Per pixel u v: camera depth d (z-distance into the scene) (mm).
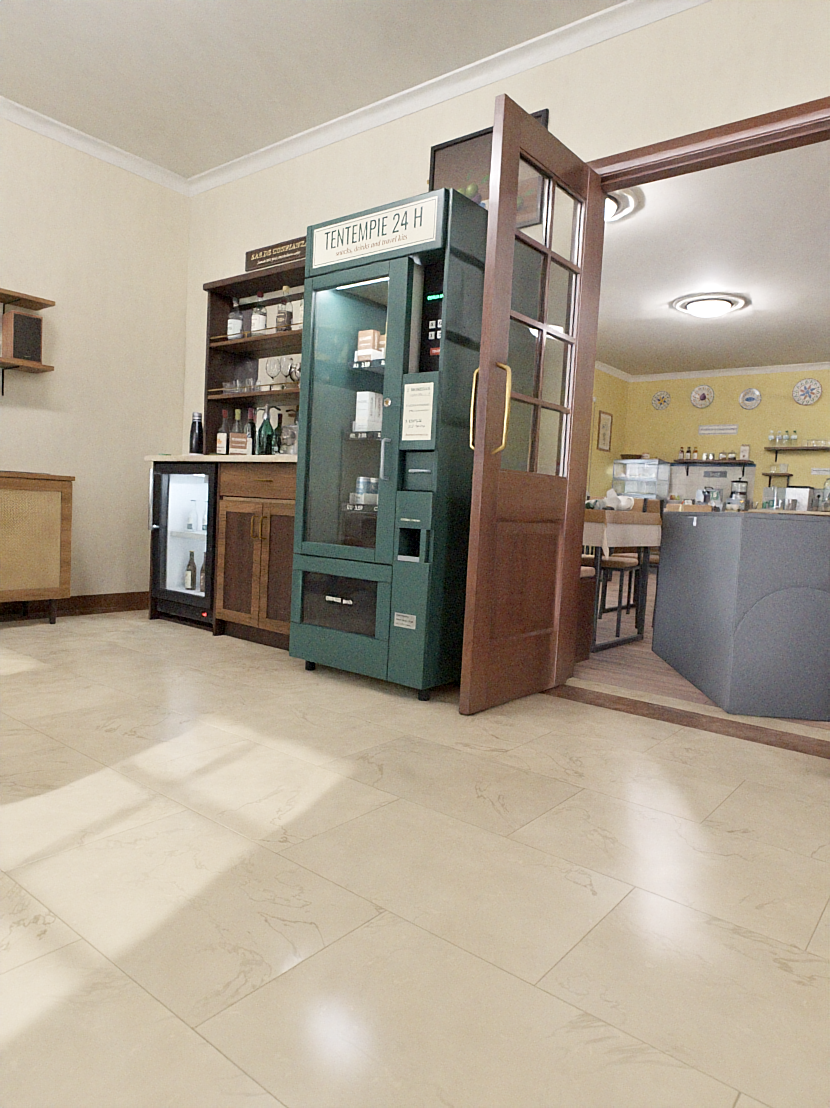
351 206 3795
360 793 1813
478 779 1949
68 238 4103
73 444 4225
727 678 2765
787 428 9017
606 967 1168
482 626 2544
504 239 2443
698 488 9700
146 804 1682
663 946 1233
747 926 1309
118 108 3775
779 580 2706
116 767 1896
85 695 2537
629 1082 933
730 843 1643
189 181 4577
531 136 2515
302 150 4000
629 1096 910
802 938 1280
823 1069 973
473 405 2533
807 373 8865
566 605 3014
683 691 3074
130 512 4540
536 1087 917
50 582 3730
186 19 3036
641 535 4086
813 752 2339
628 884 1435
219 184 4470
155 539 4044
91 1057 926
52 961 1109
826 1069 974
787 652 2707
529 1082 924
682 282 6058
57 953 1128
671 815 1781
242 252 4358
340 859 1473
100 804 1669
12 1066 905
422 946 1197
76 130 4022
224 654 3310
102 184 4227
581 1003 1078
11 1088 872
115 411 4407
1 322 3870
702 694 3039
